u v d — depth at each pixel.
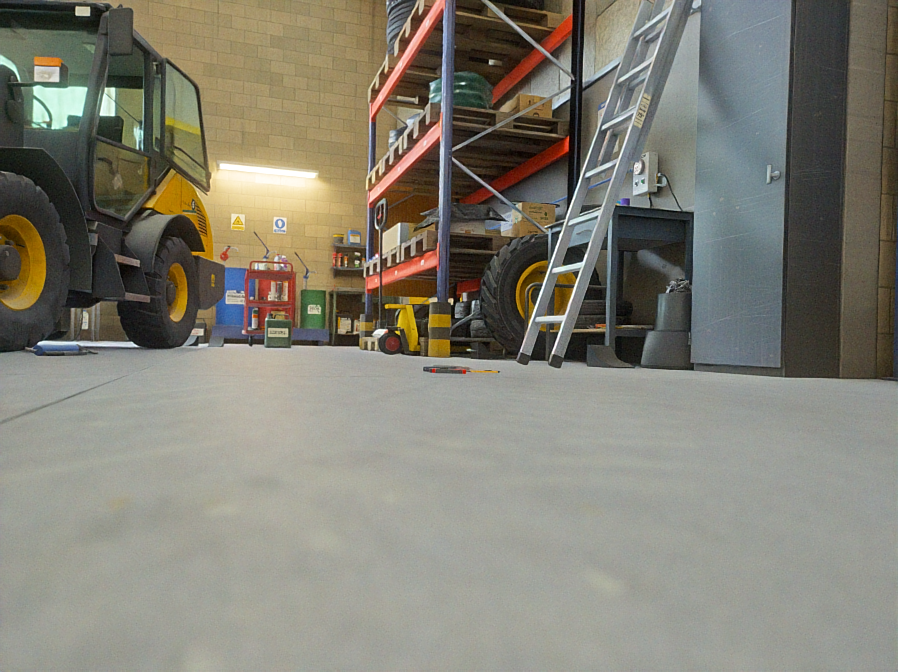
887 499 0.534
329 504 0.467
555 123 5.468
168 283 5.684
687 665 0.246
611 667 0.242
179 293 5.942
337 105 11.462
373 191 7.406
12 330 3.516
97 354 3.726
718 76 3.265
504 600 0.301
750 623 0.285
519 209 5.148
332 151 11.439
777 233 2.886
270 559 0.349
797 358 2.874
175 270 5.826
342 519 0.429
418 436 0.811
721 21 3.259
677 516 0.459
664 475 0.605
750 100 3.060
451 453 0.693
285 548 0.368
